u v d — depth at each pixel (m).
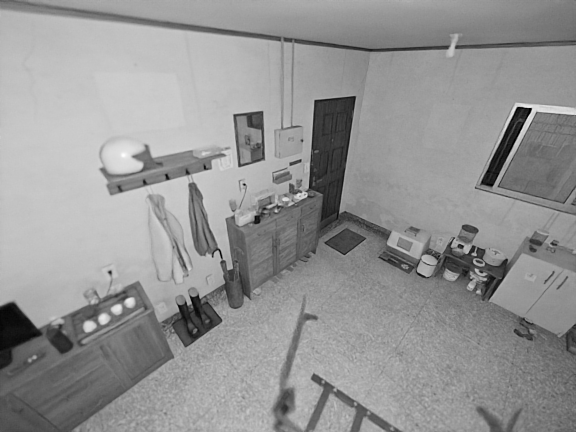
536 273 2.407
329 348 2.340
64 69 1.315
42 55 1.242
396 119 3.234
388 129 3.357
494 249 2.853
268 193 2.575
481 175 2.824
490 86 2.465
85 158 1.523
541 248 2.500
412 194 3.442
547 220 2.518
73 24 1.276
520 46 2.213
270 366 2.189
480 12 1.142
